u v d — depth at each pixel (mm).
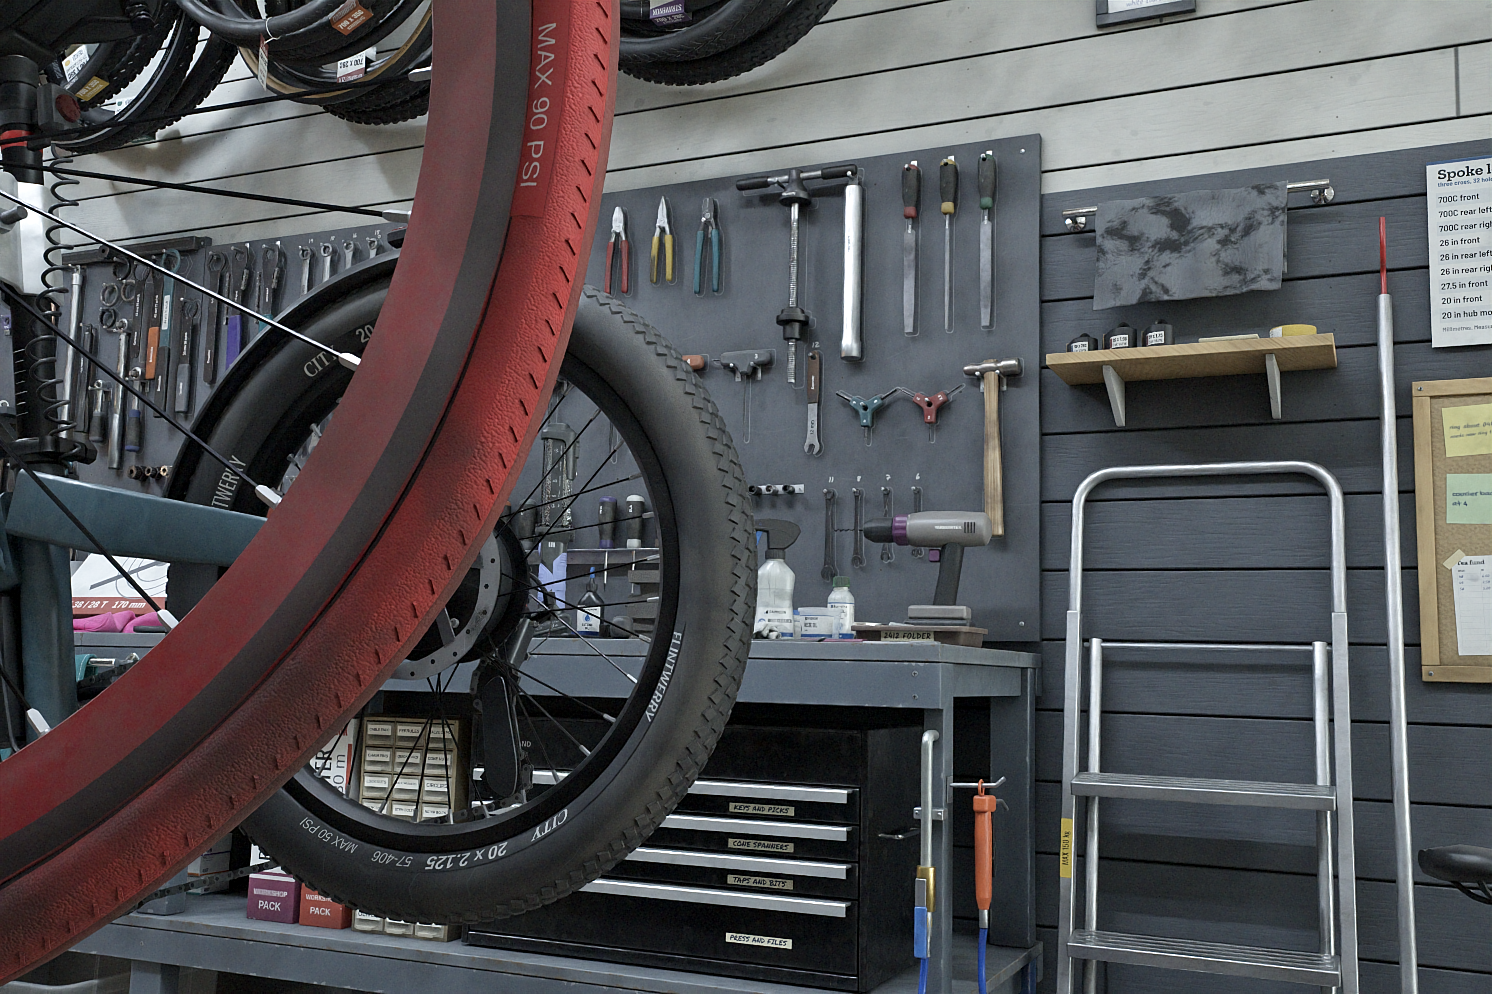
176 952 2310
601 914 2056
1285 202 2232
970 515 2255
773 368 2622
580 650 2049
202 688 456
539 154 464
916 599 2451
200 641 461
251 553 465
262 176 3248
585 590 2732
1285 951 2046
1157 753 2272
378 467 460
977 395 2451
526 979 2034
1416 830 2107
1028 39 2515
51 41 1389
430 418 461
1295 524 2229
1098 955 2092
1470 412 2136
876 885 1928
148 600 478
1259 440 2266
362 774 2276
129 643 2421
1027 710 2279
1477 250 2161
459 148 476
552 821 1030
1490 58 2198
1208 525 2283
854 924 1896
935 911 1812
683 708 1001
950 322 2488
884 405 2521
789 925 1934
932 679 1827
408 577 451
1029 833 2255
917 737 2117
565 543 2237
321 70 2932
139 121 519
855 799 1917
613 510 2693
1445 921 2077
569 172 465
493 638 1113
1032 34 2513
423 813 2216
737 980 1950
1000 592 2391
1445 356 2170
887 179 2573
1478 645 2093
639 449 1056
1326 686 2140
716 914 1981
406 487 460
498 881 1030
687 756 1004
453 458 453
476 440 454
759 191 2681
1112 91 2439
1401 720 2039
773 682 1919
